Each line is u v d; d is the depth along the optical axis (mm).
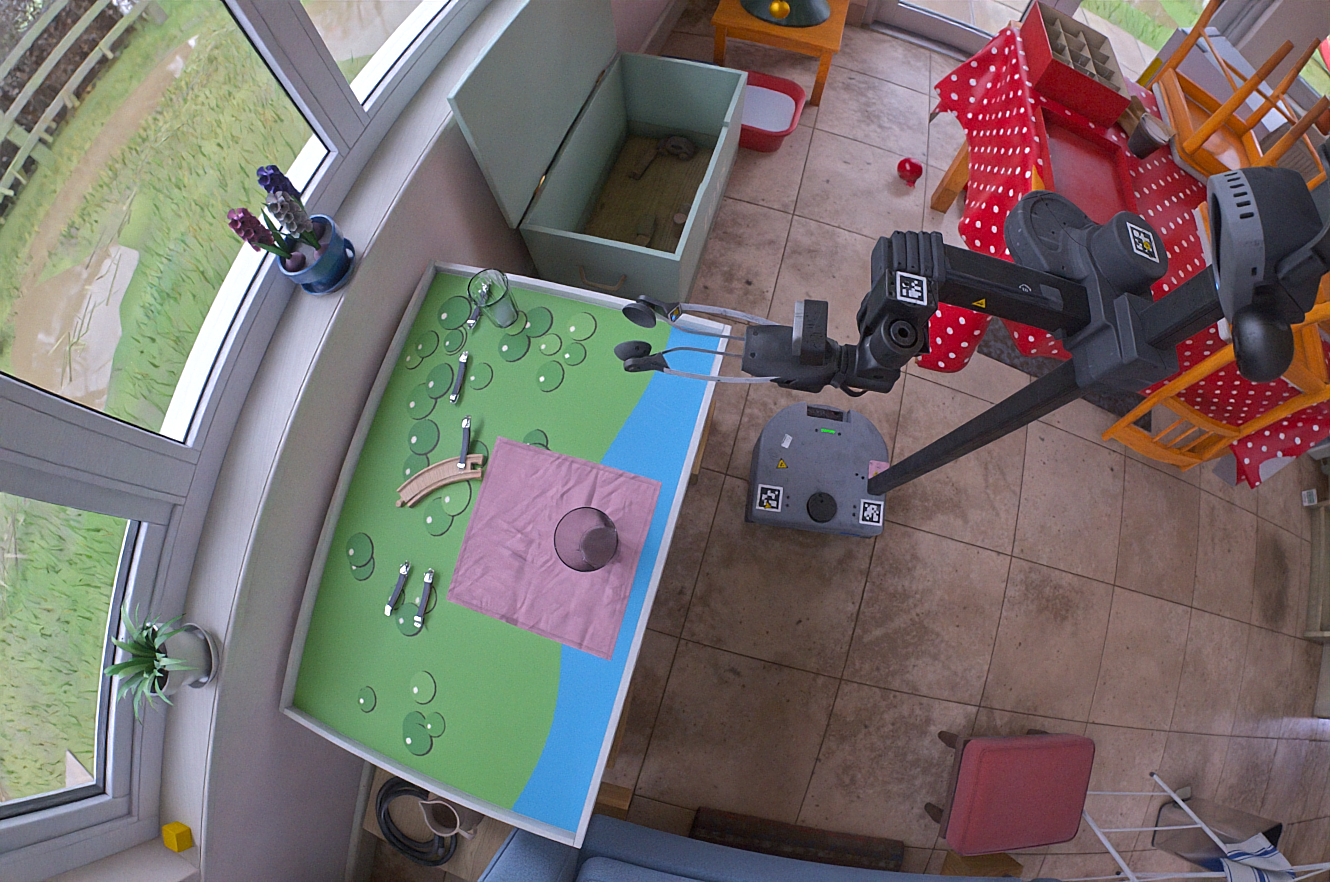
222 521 680
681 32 1876
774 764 1296
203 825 565
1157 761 1247
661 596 1394
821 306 474
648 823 1259
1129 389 470
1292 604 1344
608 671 805
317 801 935
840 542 1425
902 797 1267
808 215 1651
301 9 514
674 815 1265
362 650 804
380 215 795
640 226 1531
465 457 865
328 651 801
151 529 575
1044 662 1342
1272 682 1277
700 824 1199
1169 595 1375
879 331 473
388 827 1090
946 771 1280
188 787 578
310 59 584
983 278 464
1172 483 1460
